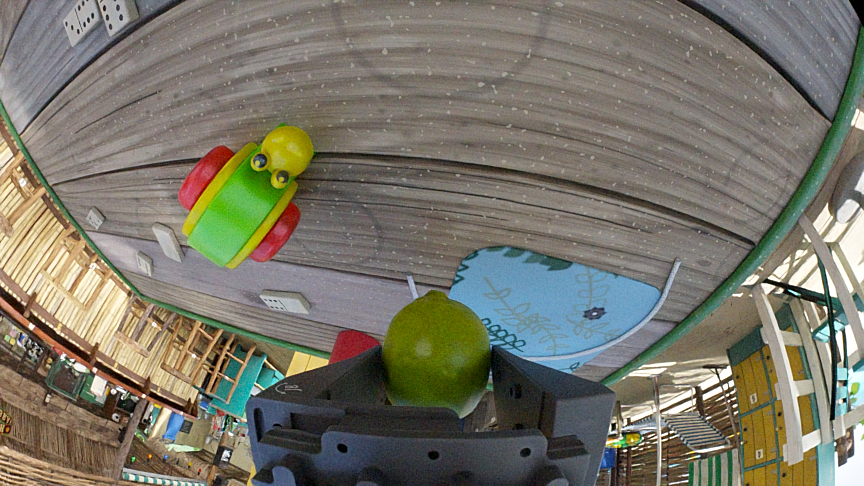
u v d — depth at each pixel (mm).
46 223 1122
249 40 100
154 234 267
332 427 61
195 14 87
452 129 122
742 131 61
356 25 92
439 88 108
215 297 361
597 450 65
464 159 133
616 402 2341
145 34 92
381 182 157
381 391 2982
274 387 83
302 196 178
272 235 144
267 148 112
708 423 1396
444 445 55
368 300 260
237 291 319
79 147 172
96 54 99
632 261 150
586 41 73
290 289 280
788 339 590
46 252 1167
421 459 56
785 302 723
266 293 289
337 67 109
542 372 93
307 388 85
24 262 968
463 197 152
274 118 135
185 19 89
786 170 54
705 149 80
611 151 105
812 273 484
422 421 66
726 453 1086
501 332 248
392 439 57
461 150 130
